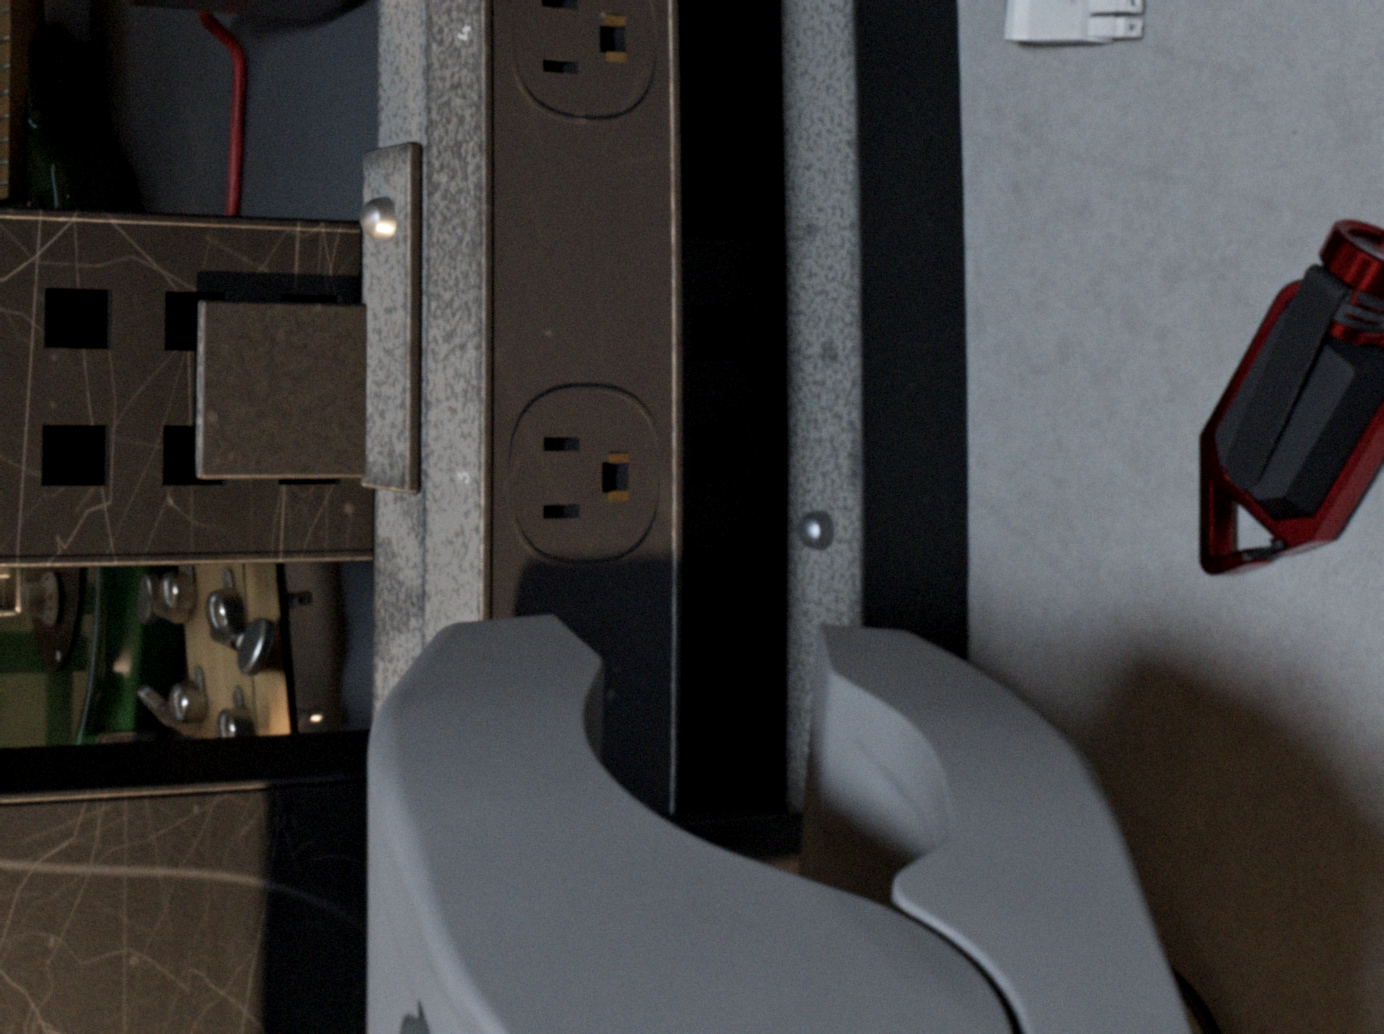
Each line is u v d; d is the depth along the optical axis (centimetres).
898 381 41.6
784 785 51.2
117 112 99.9
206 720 71.9
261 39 82.1
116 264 39.0
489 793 19.8
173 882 45.6
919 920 17.3
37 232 38.5
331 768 47.5
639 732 36.6
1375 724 32.0
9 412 38.0
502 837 19.0
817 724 24.4
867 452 41.2
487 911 17.8
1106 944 16.6
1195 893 35.4
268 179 80.7
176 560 38.8
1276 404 32.3
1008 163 41.5
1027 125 41.0
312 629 74.4
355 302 40.6
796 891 17.8
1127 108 38.3
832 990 16.3
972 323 42.3
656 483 37.2
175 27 92.2
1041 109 40.6
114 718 86.6
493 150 39.2
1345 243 30.9
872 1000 16.1
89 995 44.7
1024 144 41.1
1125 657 37.6
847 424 41.6
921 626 41.3
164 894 45.5
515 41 37.0
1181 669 36.2
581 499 36.6
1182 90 37.0
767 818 35.8
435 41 38.6
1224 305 35.8
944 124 42.6
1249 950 34.1
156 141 94.0
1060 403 39.7
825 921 17.3
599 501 36.7
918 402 41.8
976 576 41.8
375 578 40.0
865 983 16.4
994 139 42.0
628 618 36.7
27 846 44.5
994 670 41.0
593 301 37.1
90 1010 44.7
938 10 42.9
